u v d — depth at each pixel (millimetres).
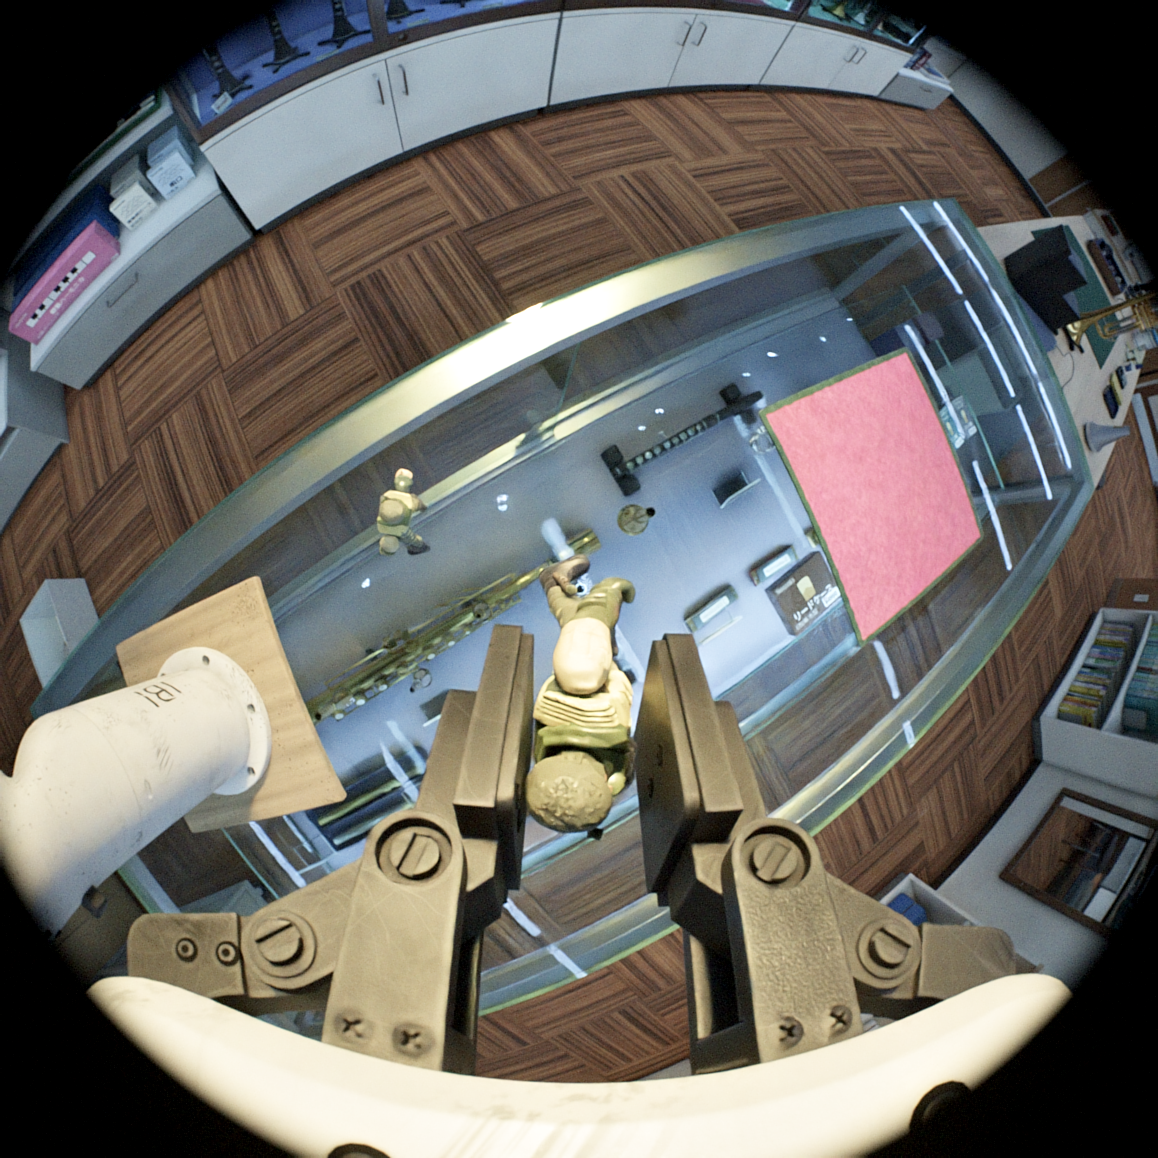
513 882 65
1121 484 1859
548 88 1128
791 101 1453
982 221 1645
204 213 852
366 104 850
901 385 401
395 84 825
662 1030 1380
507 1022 1293
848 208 1470
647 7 778
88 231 586
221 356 1159
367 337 1231
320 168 1007
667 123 1358
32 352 700
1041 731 1573
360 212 1212
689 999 50
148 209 738
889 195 1516
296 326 1196
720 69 1199
